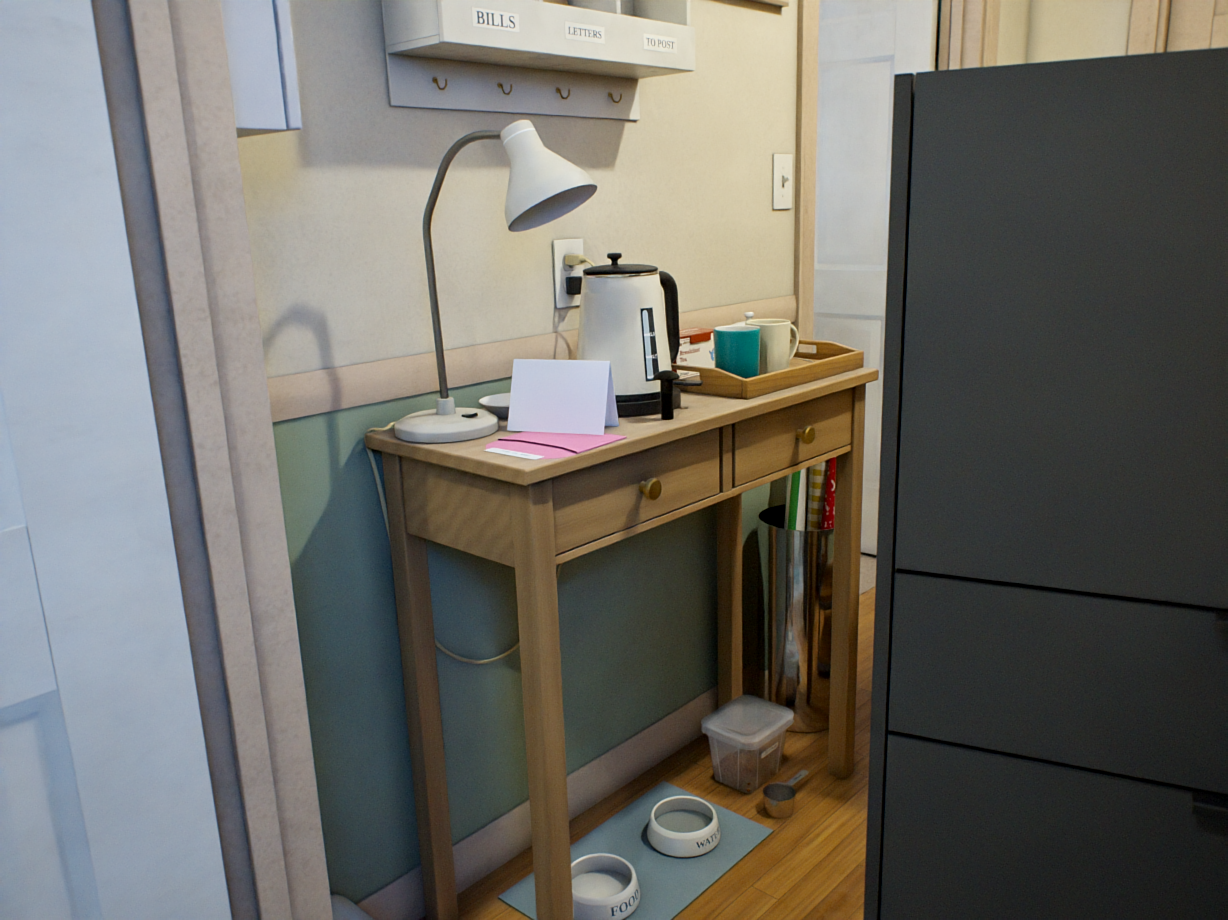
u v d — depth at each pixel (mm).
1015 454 937
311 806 1058
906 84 899
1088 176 856
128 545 830
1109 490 910
